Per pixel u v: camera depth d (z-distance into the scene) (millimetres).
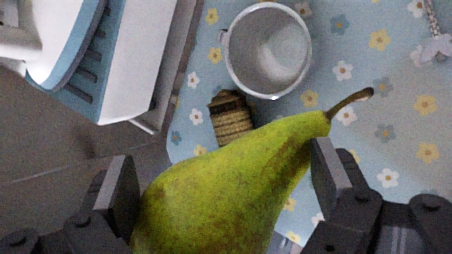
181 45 611
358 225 129
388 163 480
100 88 542
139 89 588
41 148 957
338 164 159
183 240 163
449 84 438
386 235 136
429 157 458
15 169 923
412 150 466
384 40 462
